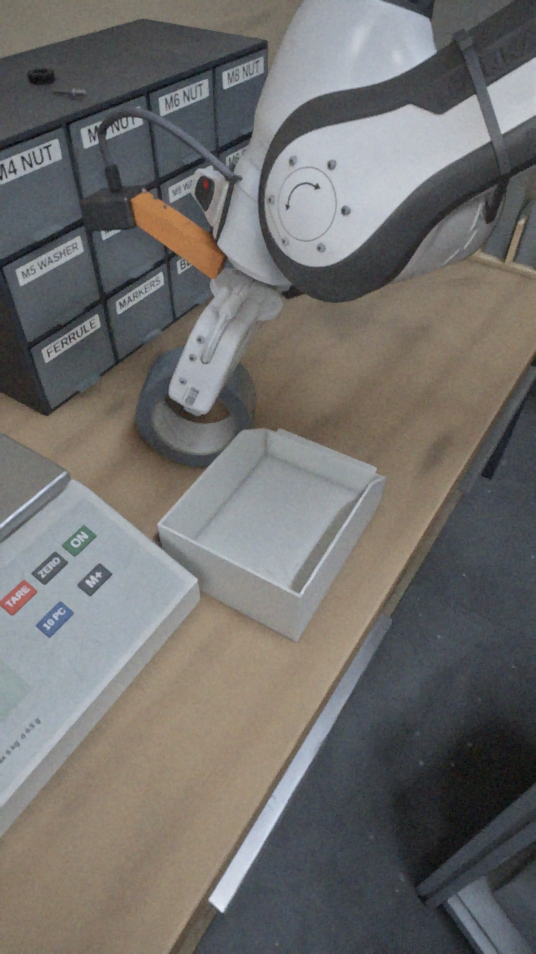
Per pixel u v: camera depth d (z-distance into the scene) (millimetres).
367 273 309
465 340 768
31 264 561
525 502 1761
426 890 1060
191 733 438
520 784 1248
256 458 605
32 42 721
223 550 542
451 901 998
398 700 1365
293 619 462
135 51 676
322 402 685
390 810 1214
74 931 360
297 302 825
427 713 1346
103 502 487
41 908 367
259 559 536
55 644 423
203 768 422
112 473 610
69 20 748
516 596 1549
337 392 697
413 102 267
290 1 1080
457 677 1402
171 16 875
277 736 437
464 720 1336
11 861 384
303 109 301
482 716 1342
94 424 659
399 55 350
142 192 480
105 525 477
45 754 389
